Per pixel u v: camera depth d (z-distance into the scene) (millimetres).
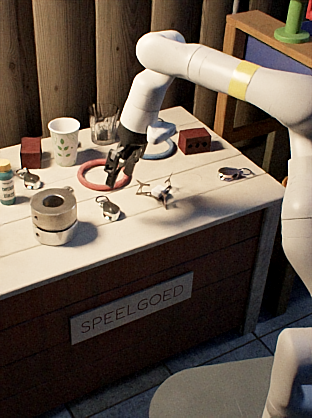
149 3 1747
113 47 1729
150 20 1780
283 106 978
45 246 1302
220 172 1525
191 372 1314
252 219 1524
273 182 1535
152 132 1214
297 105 964
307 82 962
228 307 1693
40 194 1309
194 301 1591
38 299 1288
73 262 1263
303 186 988
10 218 1376
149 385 1642
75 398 1601
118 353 1544
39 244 1309
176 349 1674
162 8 1741
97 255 1284
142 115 1217
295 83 970
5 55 1576
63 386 1501
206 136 1609
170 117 1798
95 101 1837
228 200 1464
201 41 1880
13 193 1405
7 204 1412
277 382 1005
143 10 1750
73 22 1623
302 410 1001
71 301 1345
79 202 1443
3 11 1510
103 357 1525
